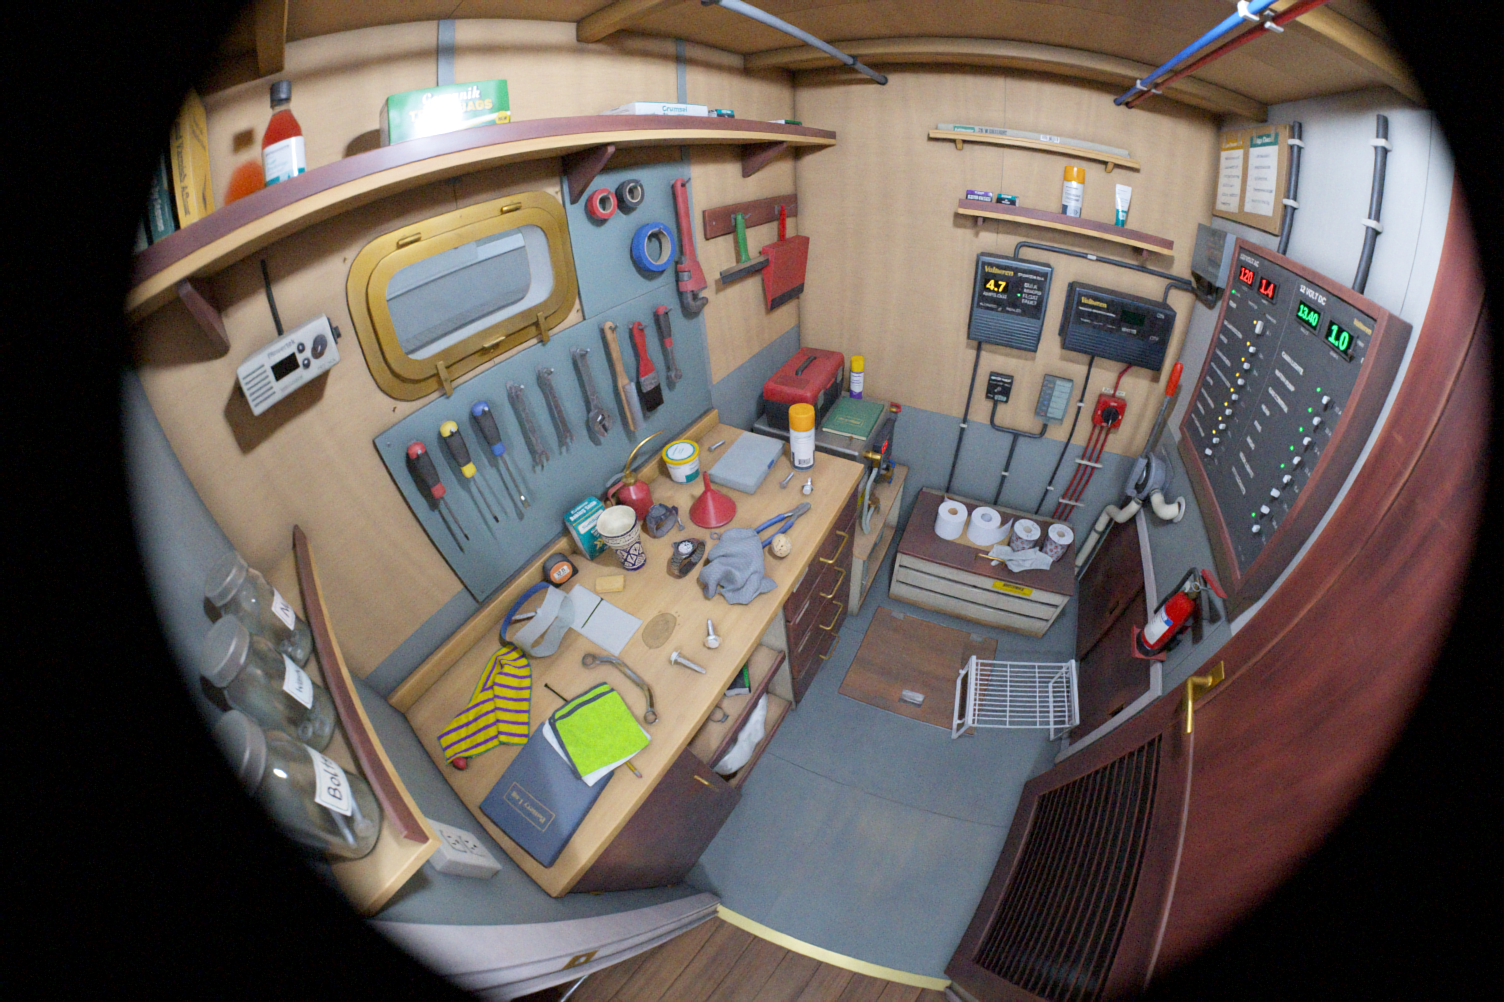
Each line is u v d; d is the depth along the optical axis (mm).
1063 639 1414
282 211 178
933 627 1564
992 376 1463
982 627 1536
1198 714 385
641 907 368
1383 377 209
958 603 1545
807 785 1025
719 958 440
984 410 1563
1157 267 1034
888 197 1358
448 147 351
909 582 1608
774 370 1649
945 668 1393
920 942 479
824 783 1030
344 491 392
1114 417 1267
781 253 1357
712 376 1294
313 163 250
